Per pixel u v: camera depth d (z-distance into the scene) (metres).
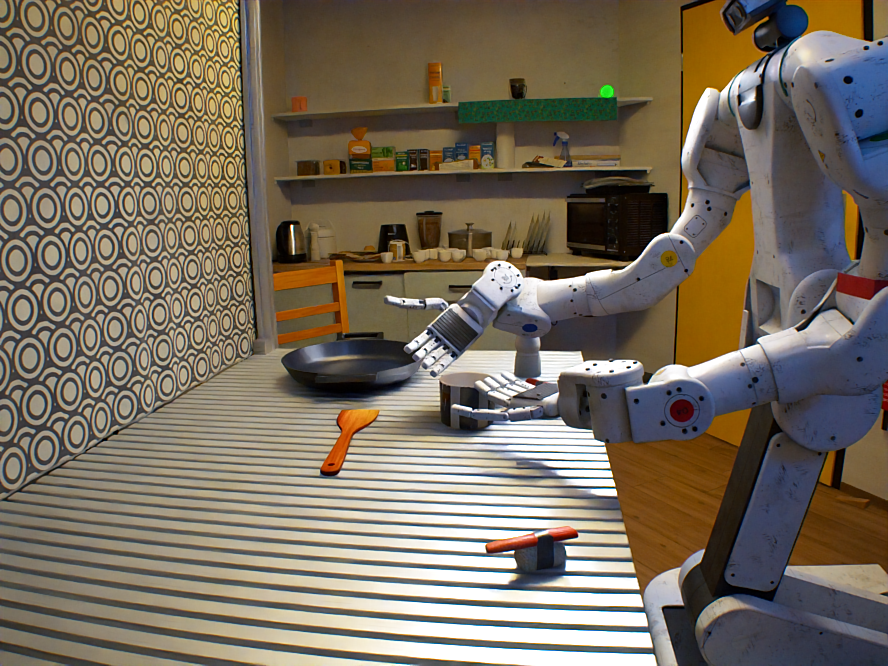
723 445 2.950
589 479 0.903
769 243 0.931
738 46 2.655
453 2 3.526
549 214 3.483
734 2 0.877
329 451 1.031
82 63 1.007
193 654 0.549
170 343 1.307
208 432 1.126
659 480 2.617
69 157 0.989
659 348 3.405
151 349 1.248
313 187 3.860
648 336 3.481
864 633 0.972
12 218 0.875
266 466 0.983
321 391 1.356
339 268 2.667
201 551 0.728
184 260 1.368
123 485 0.903
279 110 3.688
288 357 1.471
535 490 0.875
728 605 0.987
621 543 0.730
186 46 1.334
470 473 0.938
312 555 0.721
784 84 0.792
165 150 1.277
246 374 1.501
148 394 1.226
